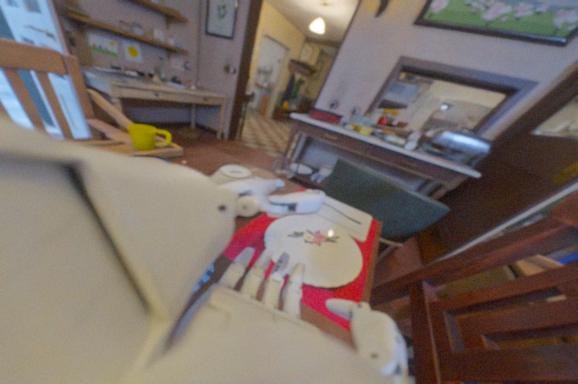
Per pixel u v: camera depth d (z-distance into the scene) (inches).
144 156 15.66
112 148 20.44
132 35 67.53
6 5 47.96
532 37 48.85
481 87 61.52
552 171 39.51
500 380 8.20
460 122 264.30
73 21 59.73
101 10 62.80
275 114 218.69
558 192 35.97
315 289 12.10
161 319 2.35
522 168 47.53
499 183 51.70
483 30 51.80
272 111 216.06
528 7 47.53
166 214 2.77
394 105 82.70
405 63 62.24
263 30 140.74
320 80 268.85
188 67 93.91
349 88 72.99
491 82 55.91
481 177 61.04
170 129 105.38
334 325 10.56
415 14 56.63
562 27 46.72
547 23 47.38
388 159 60.16
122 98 81.70
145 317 2.31
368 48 65.04
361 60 67.41
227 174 16.05
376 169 82.61
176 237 2.80
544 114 54.15
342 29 141.66
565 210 10.97
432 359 10.81
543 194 37.80
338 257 14.92
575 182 34.39
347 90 73.60
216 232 3.64
